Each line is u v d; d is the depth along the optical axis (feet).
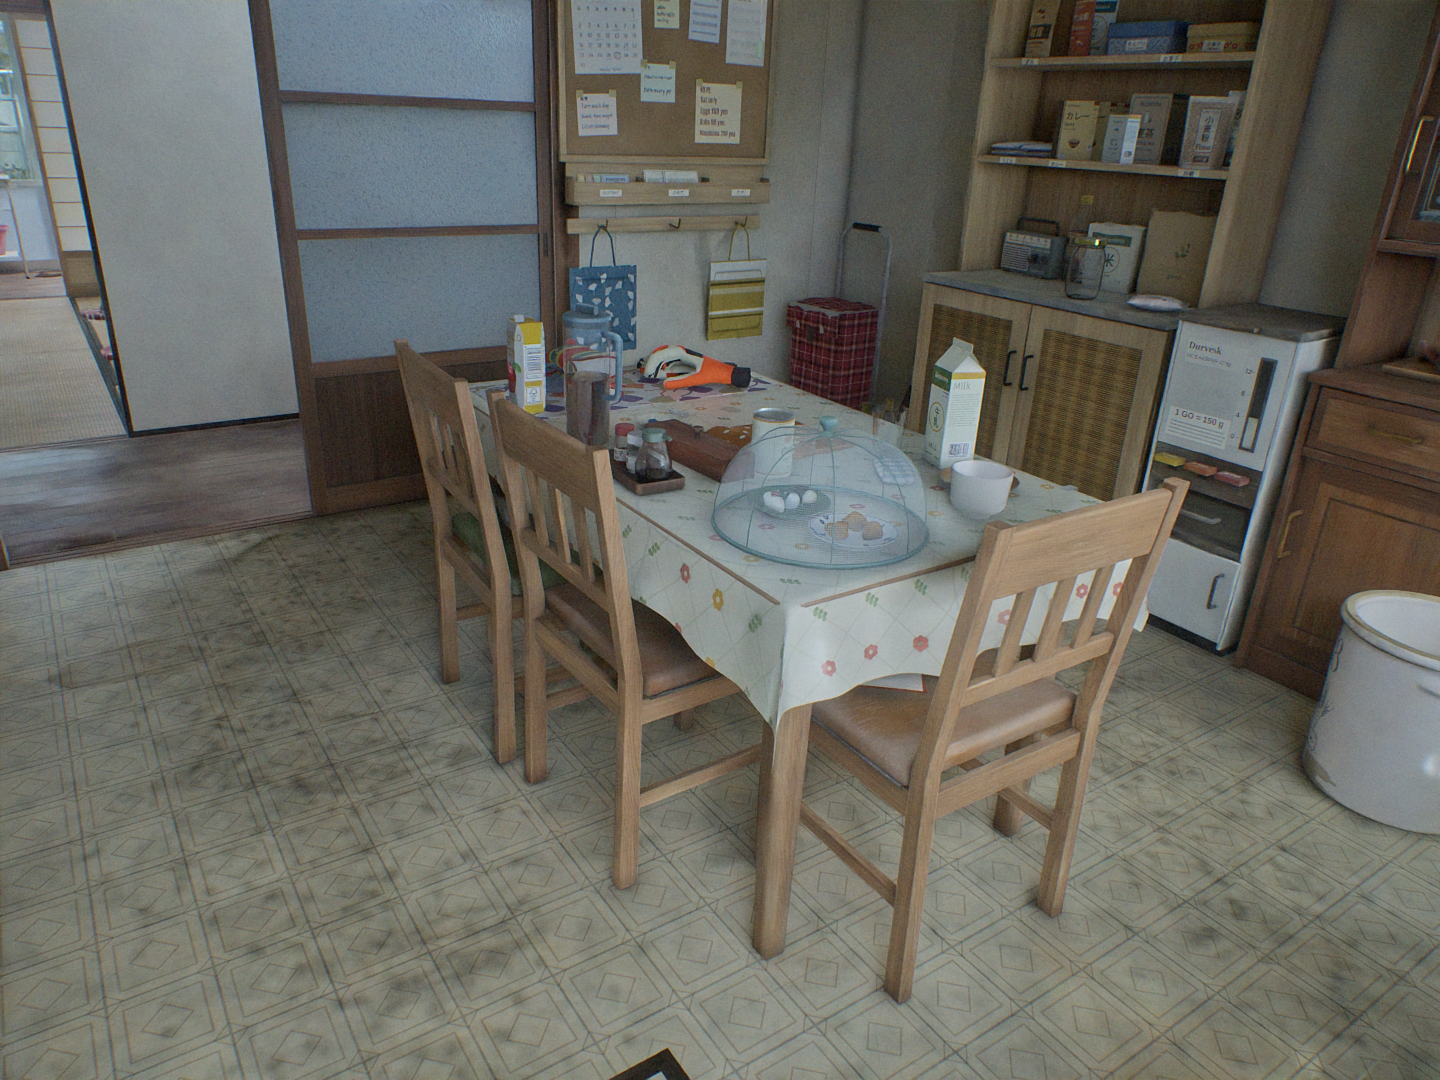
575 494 5.141
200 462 12.541
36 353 17.379
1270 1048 5.072
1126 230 9.802
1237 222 8.676
